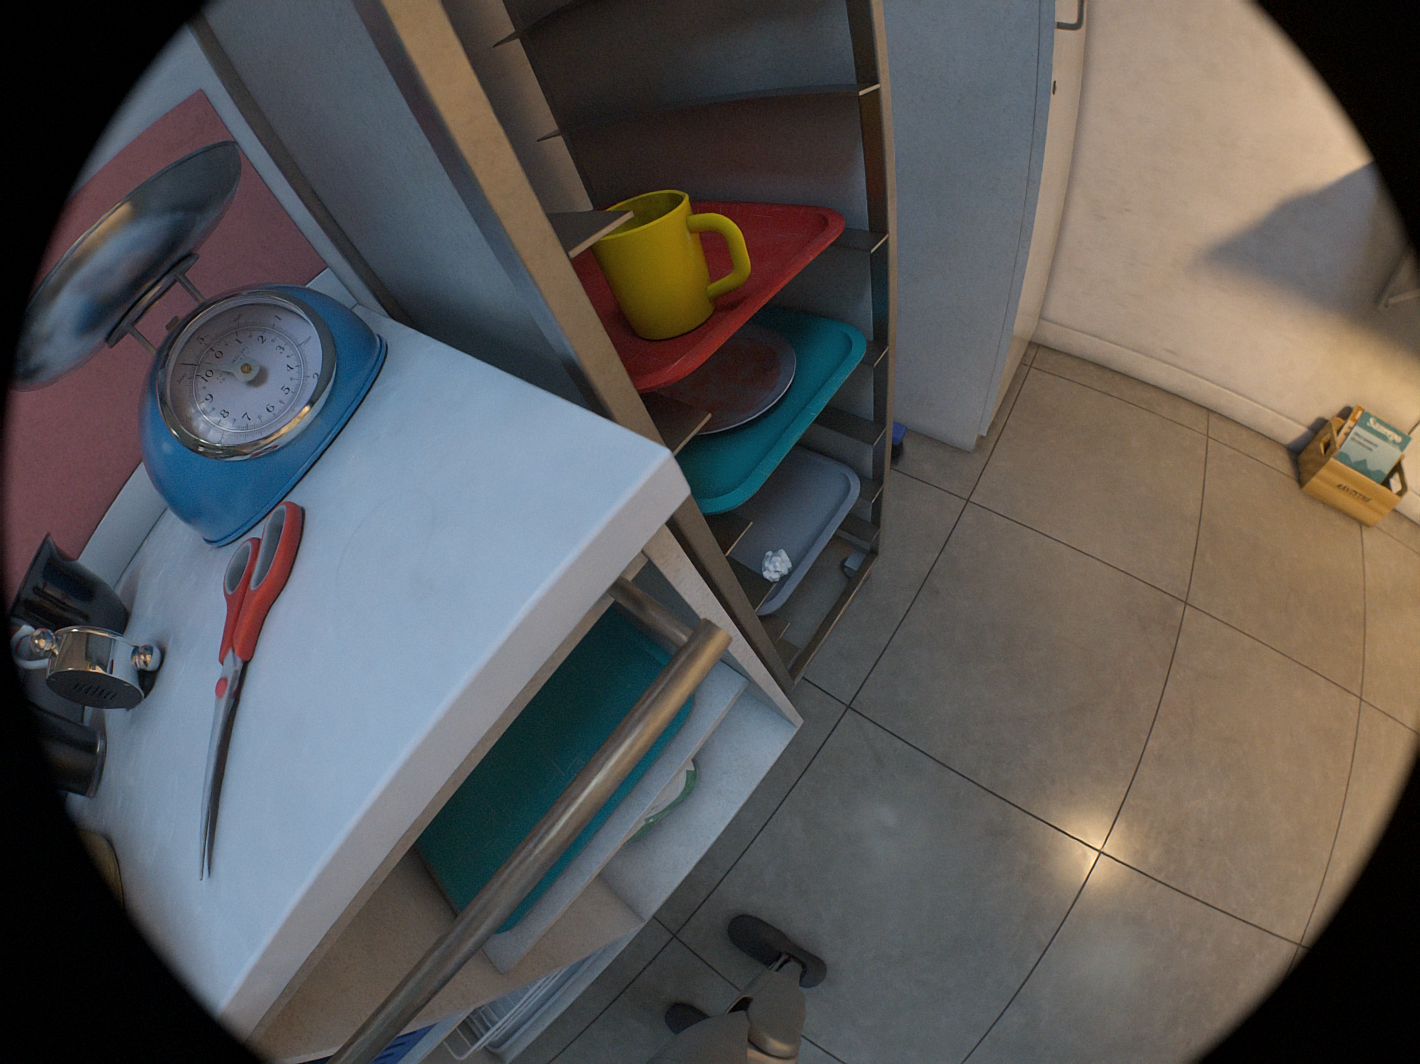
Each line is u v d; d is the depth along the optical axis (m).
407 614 0.158
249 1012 0.077
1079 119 0.770
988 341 0.889
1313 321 0.649
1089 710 0.764
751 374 0.514
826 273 0.479
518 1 0.352
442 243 0.234
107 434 0.269
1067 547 0.966
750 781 0.782
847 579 1.070
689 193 0.496
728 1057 0.290
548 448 0.190
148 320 0.274
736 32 0.300
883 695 0.903
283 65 0.155
